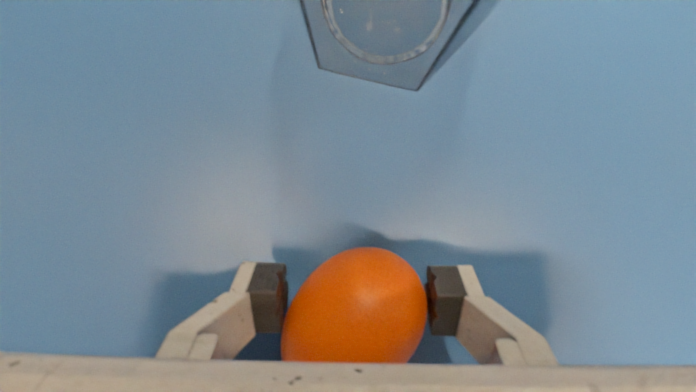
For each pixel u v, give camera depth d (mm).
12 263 153
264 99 153
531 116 153
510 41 152
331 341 111
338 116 153
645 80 152
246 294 115
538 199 153
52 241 153
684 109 153
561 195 153
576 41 152
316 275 125
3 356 84
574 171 153
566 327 154
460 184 153
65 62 152
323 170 153
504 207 153
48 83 153
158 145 153
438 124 153
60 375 80
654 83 153
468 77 153
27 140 153
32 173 153
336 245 153
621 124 153
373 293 113
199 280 153
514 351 96
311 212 153
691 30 152
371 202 153
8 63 152
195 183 153
